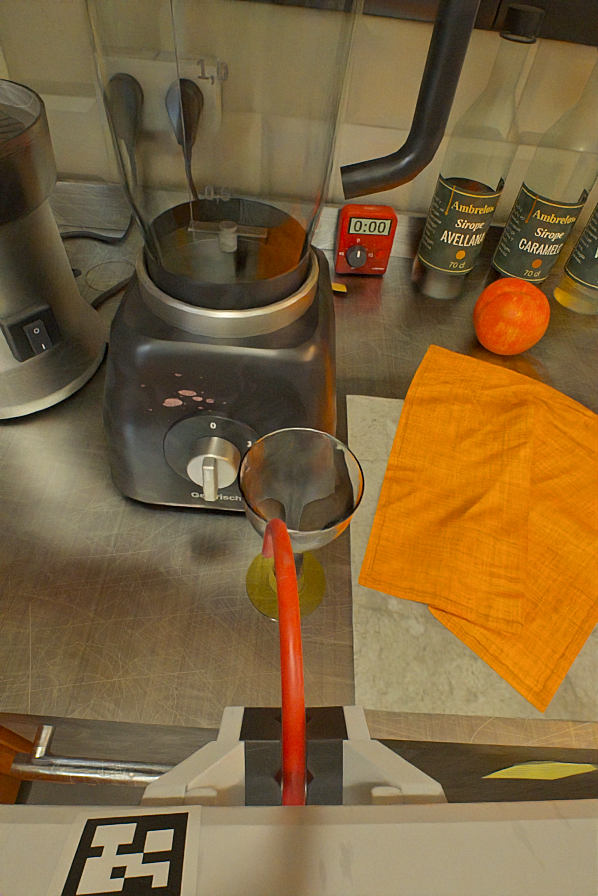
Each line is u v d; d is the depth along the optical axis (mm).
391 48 545
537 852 71
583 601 403
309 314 351
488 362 583
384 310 629
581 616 395
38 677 339
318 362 336
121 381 338
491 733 341
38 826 75
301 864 69
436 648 372
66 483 436
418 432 501
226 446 355
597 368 595
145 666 350
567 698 356
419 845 72
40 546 398
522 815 78
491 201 554
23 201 361
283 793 123
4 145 328
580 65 547
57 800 1018
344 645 371
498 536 427
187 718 332
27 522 410
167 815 78
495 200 557
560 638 382
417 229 678
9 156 335
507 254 613
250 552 411
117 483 413
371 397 528
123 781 486
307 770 119
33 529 407
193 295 316
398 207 682
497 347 567
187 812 79
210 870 68
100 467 449
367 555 413
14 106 411
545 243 583
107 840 73
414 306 640
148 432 358
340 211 663
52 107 602
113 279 624
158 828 75
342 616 384
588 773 590
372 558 412
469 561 409
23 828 75
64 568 389
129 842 72
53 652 350
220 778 105
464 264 611
